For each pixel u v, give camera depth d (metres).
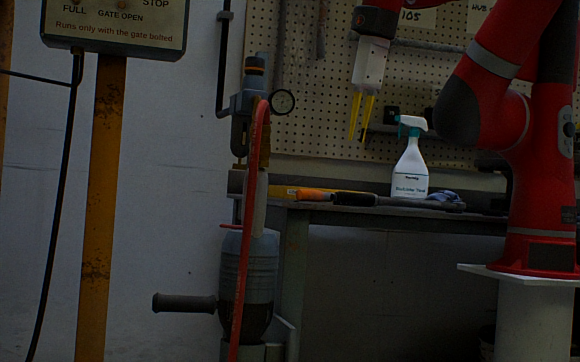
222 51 2.098
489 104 1.416
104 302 1.542
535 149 1.509
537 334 1.462
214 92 2.154
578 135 2.358
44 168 2.037
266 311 1.394
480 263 2.388
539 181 1.488
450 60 2.318
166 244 2.127
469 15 2.332
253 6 2.152
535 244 1.462
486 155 1.967
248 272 1.373
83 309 1.531
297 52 2.189
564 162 1.486
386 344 2.309
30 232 2.031
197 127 2.143
